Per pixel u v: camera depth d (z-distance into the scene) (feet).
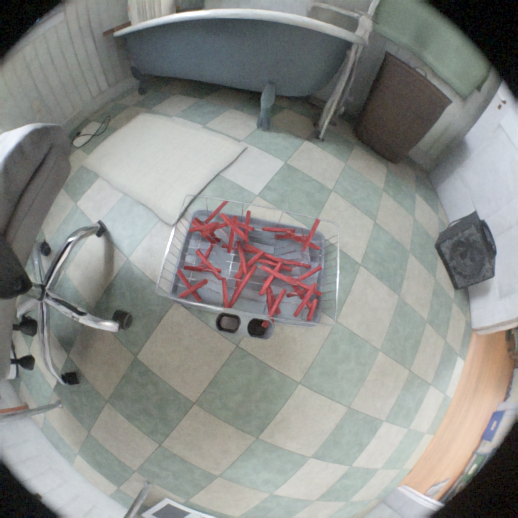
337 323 1.899
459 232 1.723
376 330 1.886
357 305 1.970
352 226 2.279
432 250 2.301
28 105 1.214
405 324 1.914
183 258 1.999
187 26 1.257
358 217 2.333
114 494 0.832
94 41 1.352
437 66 0.816
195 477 1.231
